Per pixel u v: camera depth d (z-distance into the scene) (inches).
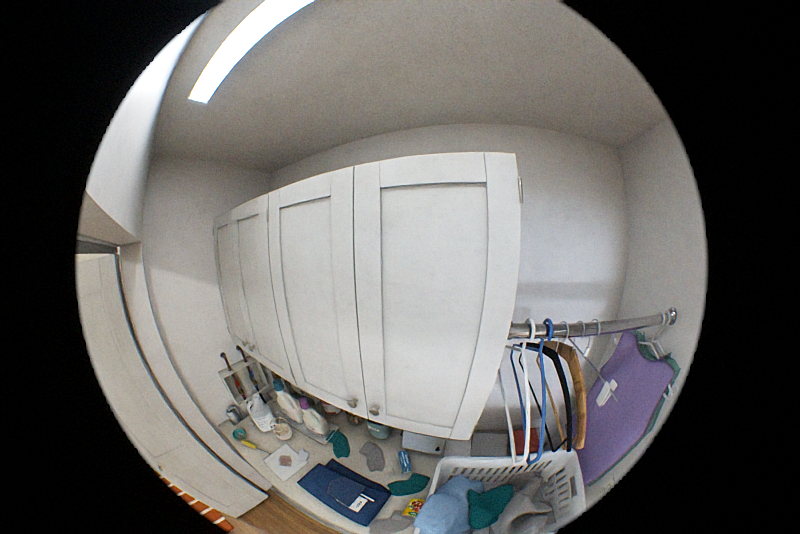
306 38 6.27
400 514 9.89
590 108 7.91
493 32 4.95
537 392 22.71
